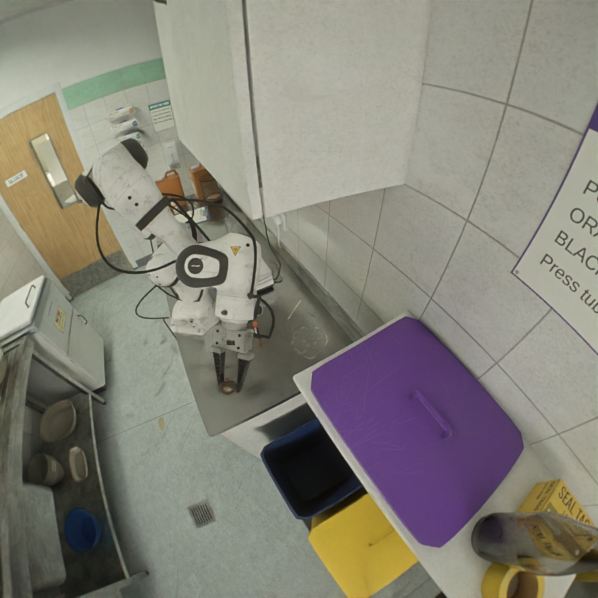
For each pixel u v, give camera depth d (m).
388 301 0.651
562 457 0.269
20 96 0.870
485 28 0.158
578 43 0.090
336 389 0.444
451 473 0.322
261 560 0.950
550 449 0.294
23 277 1.503
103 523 0.829
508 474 0.312
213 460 1.354
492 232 0.320
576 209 0.186
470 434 0.363
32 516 0.470
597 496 0.193
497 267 0.334
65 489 0.903
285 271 1.159
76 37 0.847
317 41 0.194
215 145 0.359
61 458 1.028
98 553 0.705
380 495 0.328
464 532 0.261
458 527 0.259
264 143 0.266
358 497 0.722
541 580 0.146
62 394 1.349
